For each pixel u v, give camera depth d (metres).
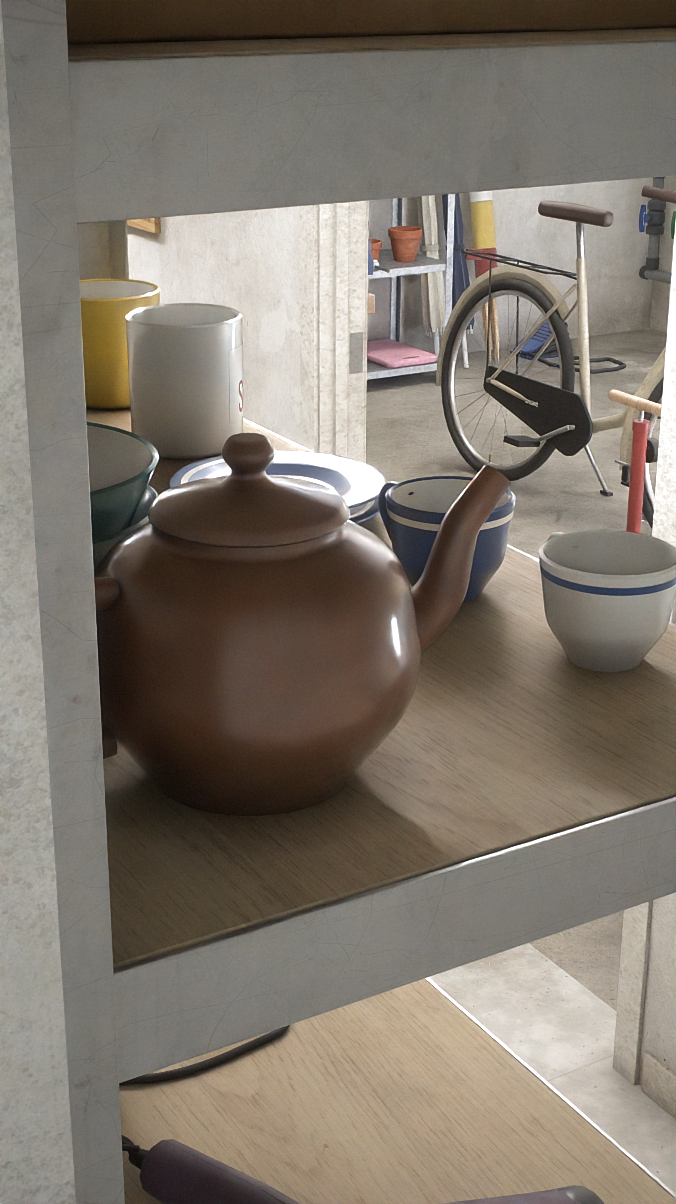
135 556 0.702
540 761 0.767
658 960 2.700
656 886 0.746
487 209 7.386
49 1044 0.533
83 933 0.594
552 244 7.846
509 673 0.859
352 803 0.729
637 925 2.714
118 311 1.300
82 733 0.569
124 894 0.659
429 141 0.569
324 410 3.316
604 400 6.990
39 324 0.516
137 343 1.188
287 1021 0.660
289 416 3.420
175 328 1.170
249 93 0.531
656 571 0.878
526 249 7.779
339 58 0.543
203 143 0.528
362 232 3.235
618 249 8.053
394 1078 1.119
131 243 3.921
